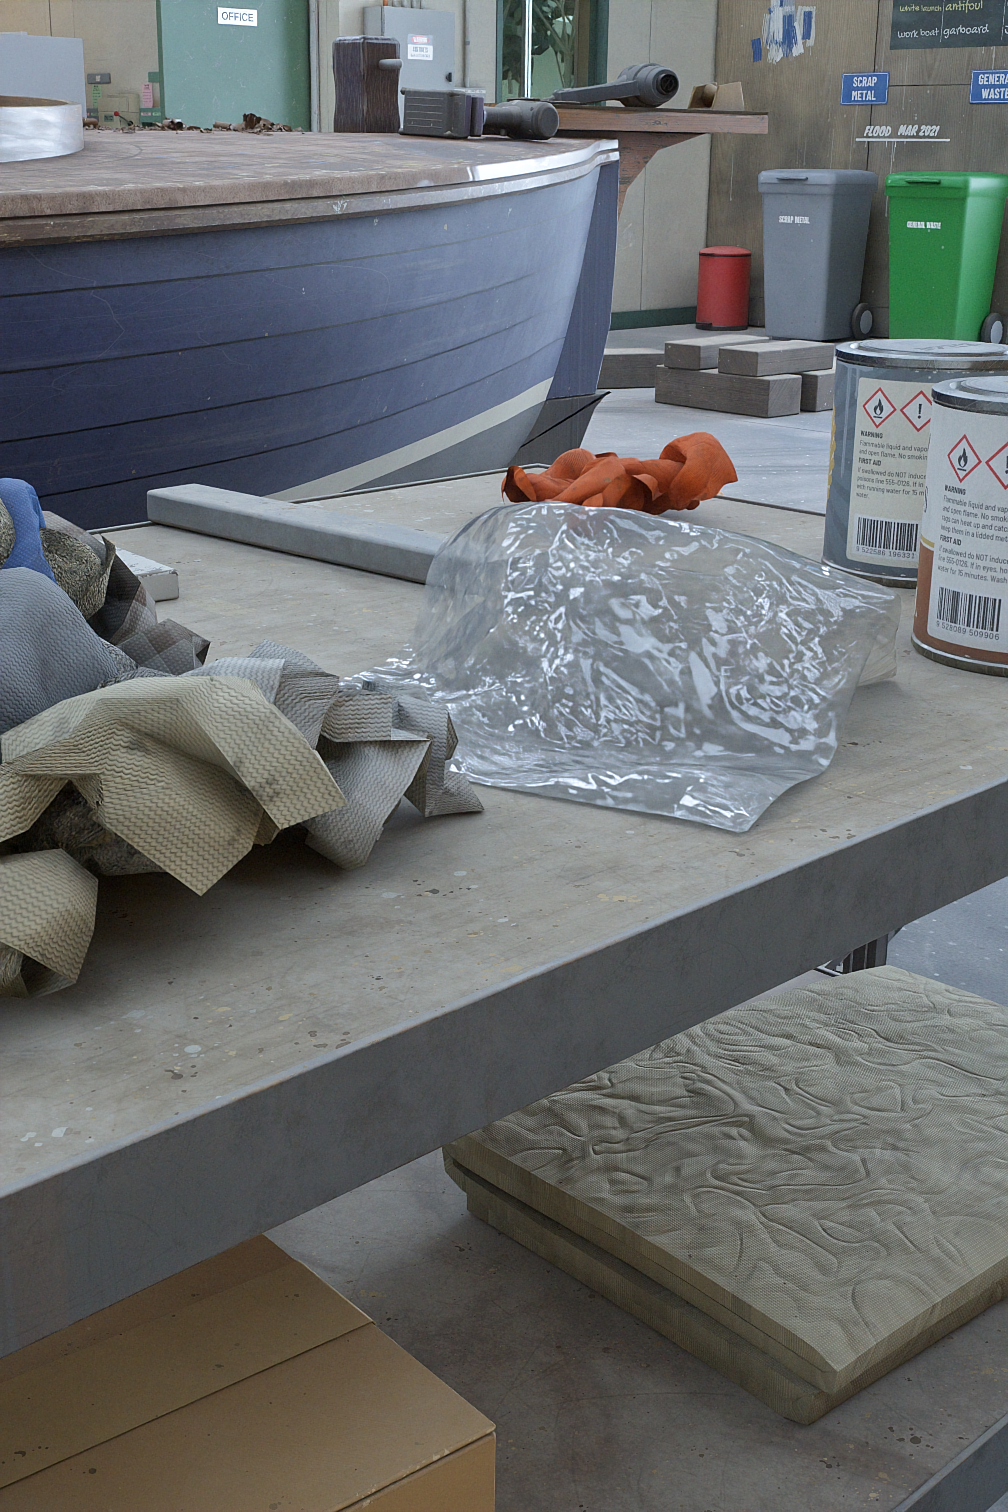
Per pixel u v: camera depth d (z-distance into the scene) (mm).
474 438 3299
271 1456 598
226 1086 477
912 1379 880
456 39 9350
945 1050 1084
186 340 2067
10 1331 433
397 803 636
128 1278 455
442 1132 525
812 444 6580
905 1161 958
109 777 492
